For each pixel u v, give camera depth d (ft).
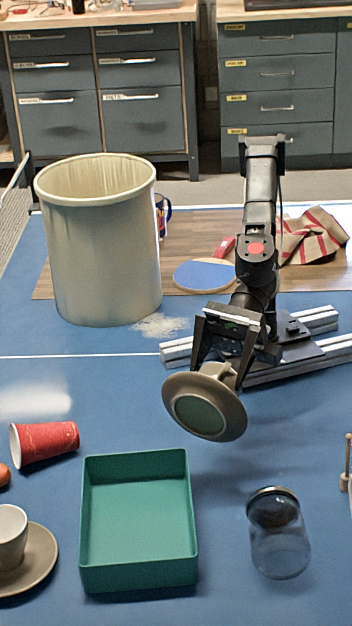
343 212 7.466
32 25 13.555
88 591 3.924
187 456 4.454
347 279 6.403
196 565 3.888
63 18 13.481
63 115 14.473
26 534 3.975
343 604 3.804
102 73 14.071
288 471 4.592
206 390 4.194
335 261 6.669
